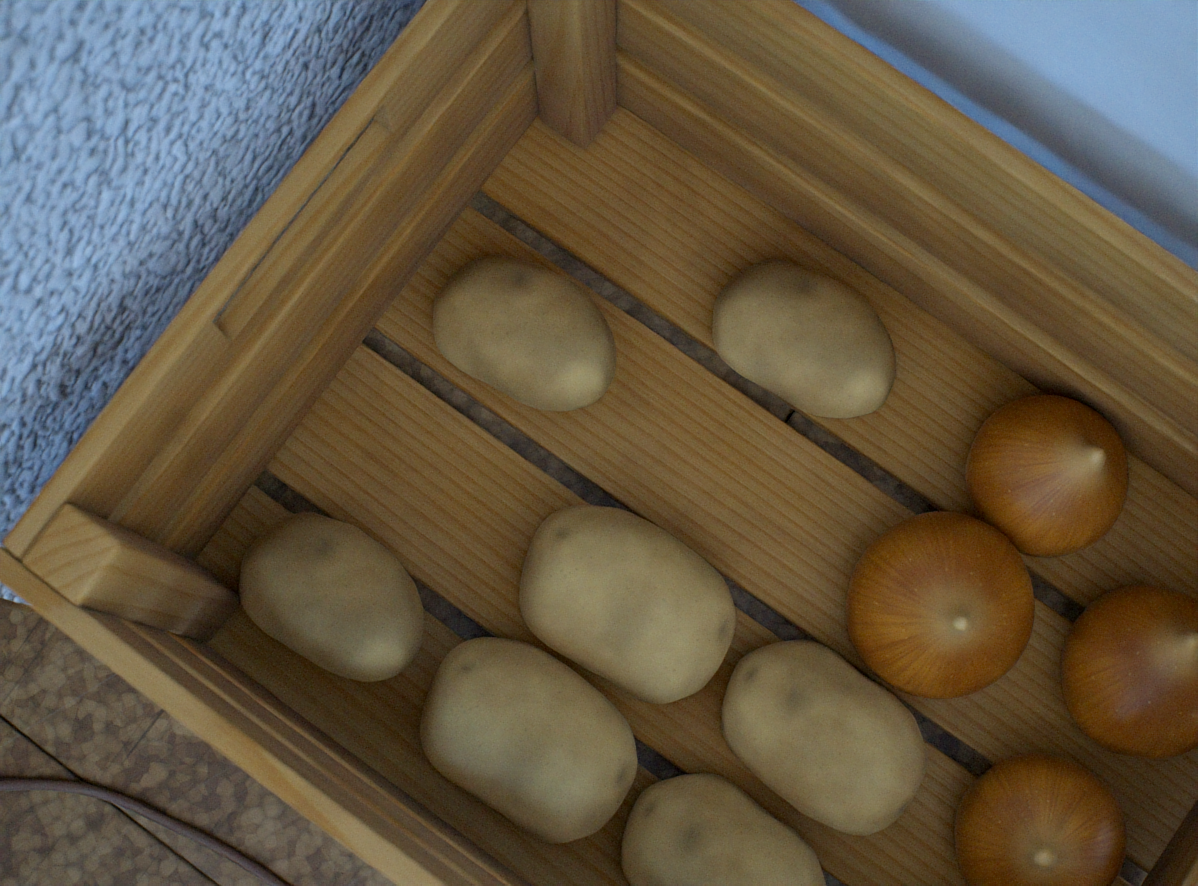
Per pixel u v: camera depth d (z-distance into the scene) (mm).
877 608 654
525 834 685
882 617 653
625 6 633
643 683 662
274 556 665
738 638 699
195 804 700
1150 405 663
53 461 611
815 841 684
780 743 649
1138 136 560
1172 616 650
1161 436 667
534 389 678
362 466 712
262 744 524
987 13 553
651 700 670
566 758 644
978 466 675
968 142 553
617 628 653
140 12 467
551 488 711
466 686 650
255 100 572
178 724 706
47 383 566
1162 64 512
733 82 632
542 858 684
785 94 621
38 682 709
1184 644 633
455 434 715
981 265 634
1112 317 606
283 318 608
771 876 636
